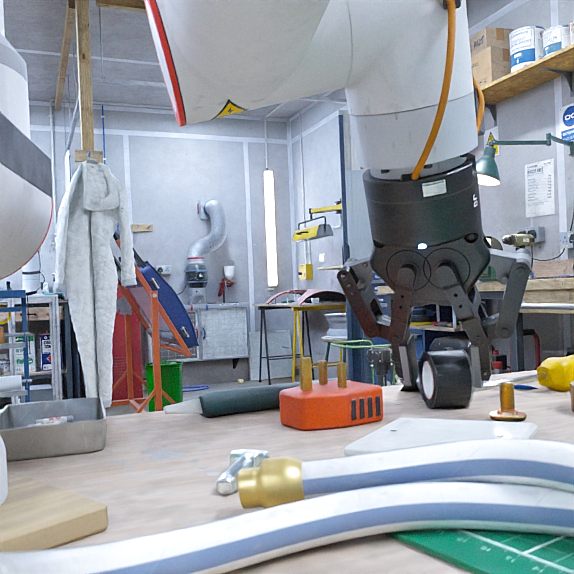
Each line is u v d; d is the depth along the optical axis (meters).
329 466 0.250
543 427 0.397
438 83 0.365
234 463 0.306
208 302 6.283
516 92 3.534
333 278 5.823
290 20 0.257
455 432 0.356
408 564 0.209
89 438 0.376
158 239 6.103
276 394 0.491
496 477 0.228
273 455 0.355
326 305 5.245
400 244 0.412
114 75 5.139
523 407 0.463
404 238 0.408
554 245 3.366
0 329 3.666
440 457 0.239
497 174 2.858
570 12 3.209
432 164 0.390
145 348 6.021
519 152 3.577
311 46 0.343
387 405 0.492
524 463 0.221
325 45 0.345
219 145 6.346
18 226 0.377
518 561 0.202
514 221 3.635
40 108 5.717
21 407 0.450
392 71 0.363
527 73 3.219
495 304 3.206
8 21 4.073
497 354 3.097
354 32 0.346
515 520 0.219
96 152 3.720
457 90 0.372
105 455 0.371
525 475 0.221
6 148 0.339
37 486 0.277
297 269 6.594
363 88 0.378
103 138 5.894
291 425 0.421
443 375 0.455
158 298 4.154
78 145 5.836
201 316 6.065
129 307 5.134
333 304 5.268
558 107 3.304
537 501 0.218
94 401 0.466
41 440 0.367
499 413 0.420
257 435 0.407
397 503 0.224
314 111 6.062
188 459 0.354
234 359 6.307
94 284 3.604
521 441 0.226
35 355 5.117
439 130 0.375
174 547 0.188
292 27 0.266
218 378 6.311
